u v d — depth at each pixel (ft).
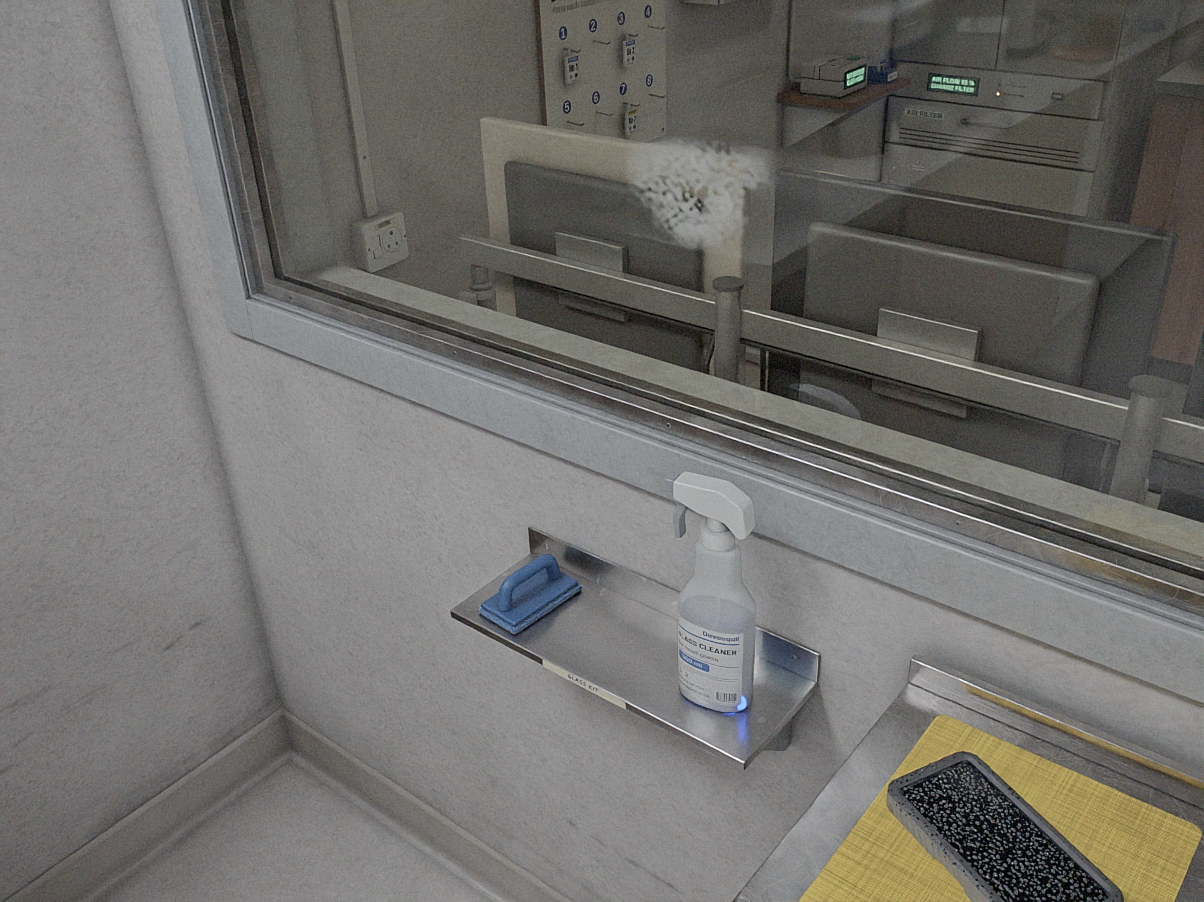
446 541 5.147
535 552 4.726
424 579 5.411
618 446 4.085
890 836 3.061
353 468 5.394
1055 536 3.235
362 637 6.072
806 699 3.955
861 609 3.728
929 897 2.888
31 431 5.333
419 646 5.717
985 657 3.489
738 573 3.638
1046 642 3.277
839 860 2.999
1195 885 2.896
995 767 3.261
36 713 5.795
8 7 4.715
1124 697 3.235
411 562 5.421
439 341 4.599
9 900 5.978
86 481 5.635
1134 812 3.100
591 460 4.212
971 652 3.515
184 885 6.446
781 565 3.875
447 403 4.632
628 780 5.029
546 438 4.324
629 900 5.462
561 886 5.836
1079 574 3.194
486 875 6.318
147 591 6.114
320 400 5.323
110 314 5.475
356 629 6.077
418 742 6.176
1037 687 3.413
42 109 4.943
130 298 5.534
